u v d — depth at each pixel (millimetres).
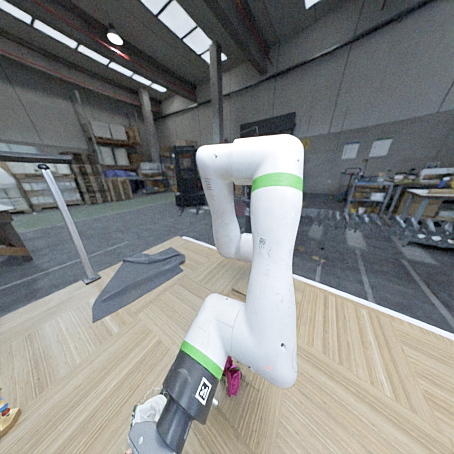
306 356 474
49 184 650
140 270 872
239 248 649
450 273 2075
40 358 515
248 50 5896
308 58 6159
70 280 2090
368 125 5898
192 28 6053
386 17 5264
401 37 5192
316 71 6306
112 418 389
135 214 4942
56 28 5367
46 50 7476
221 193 467
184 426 269
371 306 637
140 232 3520
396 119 5546
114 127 9653
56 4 5323
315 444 349
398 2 5129
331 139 6548
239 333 306
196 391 275
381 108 5652
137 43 6659
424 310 1580
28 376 480
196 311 616
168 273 834
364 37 5534
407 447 359
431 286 1863
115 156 10317
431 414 400
